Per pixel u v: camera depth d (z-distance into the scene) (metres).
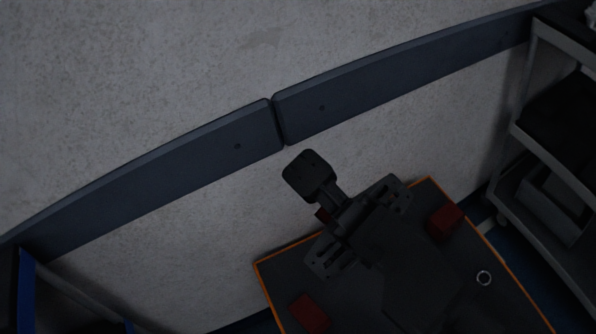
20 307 0.350
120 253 0.636
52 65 0.358
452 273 0.224
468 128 0.896
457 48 0.634
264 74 0.525
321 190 0.369
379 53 0.572
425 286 0.229
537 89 0.965
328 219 0.476
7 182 0.416
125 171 0.500
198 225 0.682
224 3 0.422
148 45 0.413
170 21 0.405
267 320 1.146
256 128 0.559
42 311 0.641
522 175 1.104
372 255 0.267
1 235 0.453
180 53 0.442
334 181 0.379
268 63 0.514
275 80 0.540
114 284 0.691
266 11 0.455
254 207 0.718
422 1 0.548
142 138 0.500
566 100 0.836
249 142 0.572
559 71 0.975
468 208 1.283
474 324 0.198
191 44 0.441
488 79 0.790
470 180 1.134
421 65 0.623
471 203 1.282
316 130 0.619
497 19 0.626
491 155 1.091
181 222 0.655
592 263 0.789
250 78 0.519
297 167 0.381
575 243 0.861
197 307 0.903
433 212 0.760
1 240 0.450
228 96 0.523
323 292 0.687
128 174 0.504
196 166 0.555
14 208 0.449
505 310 0.196
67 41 0.350
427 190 0.805
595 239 0.838
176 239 0.681
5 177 0.409
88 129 0.445
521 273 1.034
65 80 0.381
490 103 0.869
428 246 0.245
